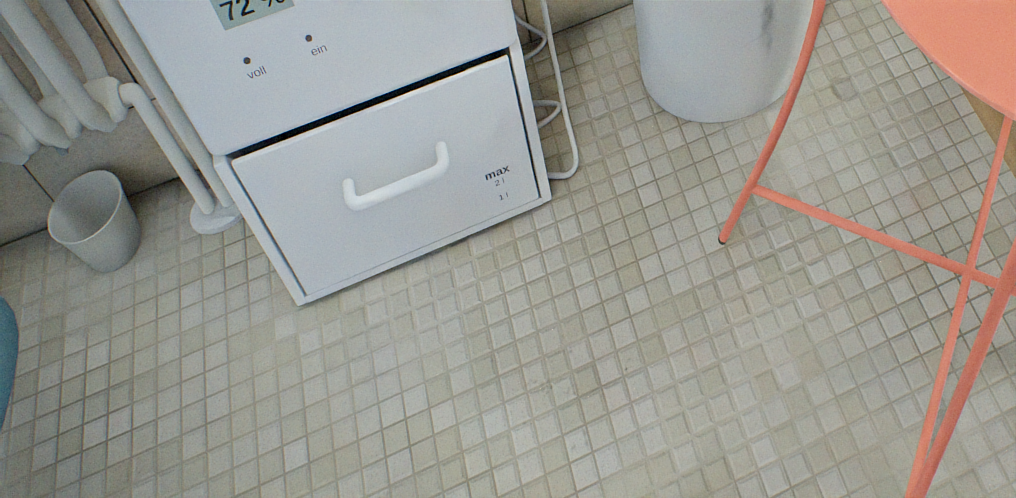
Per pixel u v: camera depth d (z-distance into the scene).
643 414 0.900
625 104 1.104
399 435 0.900
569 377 0.924
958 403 0.630
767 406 0.899
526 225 1.020
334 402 0.921
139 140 1.021
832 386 0.907
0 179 0.982
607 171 1.054
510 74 0.874
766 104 1.083
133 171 1.045
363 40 0.780
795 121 1.079
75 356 0.962
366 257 0.958
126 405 0.930
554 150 1.073
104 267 1.002
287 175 0.843
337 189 0.879
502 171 0.958
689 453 0.878
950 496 0.846
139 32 0.697
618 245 1.002
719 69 1.013
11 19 0.771
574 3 1.149
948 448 0.869
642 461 0.876
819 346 0.929
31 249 1.034
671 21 0.975
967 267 0.856
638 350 0.936
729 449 0.878
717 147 1.064
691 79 1.029
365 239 0.940
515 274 0.989
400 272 0.996
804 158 1.051
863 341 0.930
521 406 0.910
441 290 0.982
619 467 0.874
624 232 1.010
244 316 0.977
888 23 1.153
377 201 0.866
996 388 0.898
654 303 0.963
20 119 0.835
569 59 1.145
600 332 0.948
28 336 0.977
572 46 1.156
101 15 0.910
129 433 0.914
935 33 0.509
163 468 0.894
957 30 0.509
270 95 0.778
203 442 0.906
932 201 1.013
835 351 0.926
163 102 0.922
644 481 0.866
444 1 0.788
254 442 0.903
